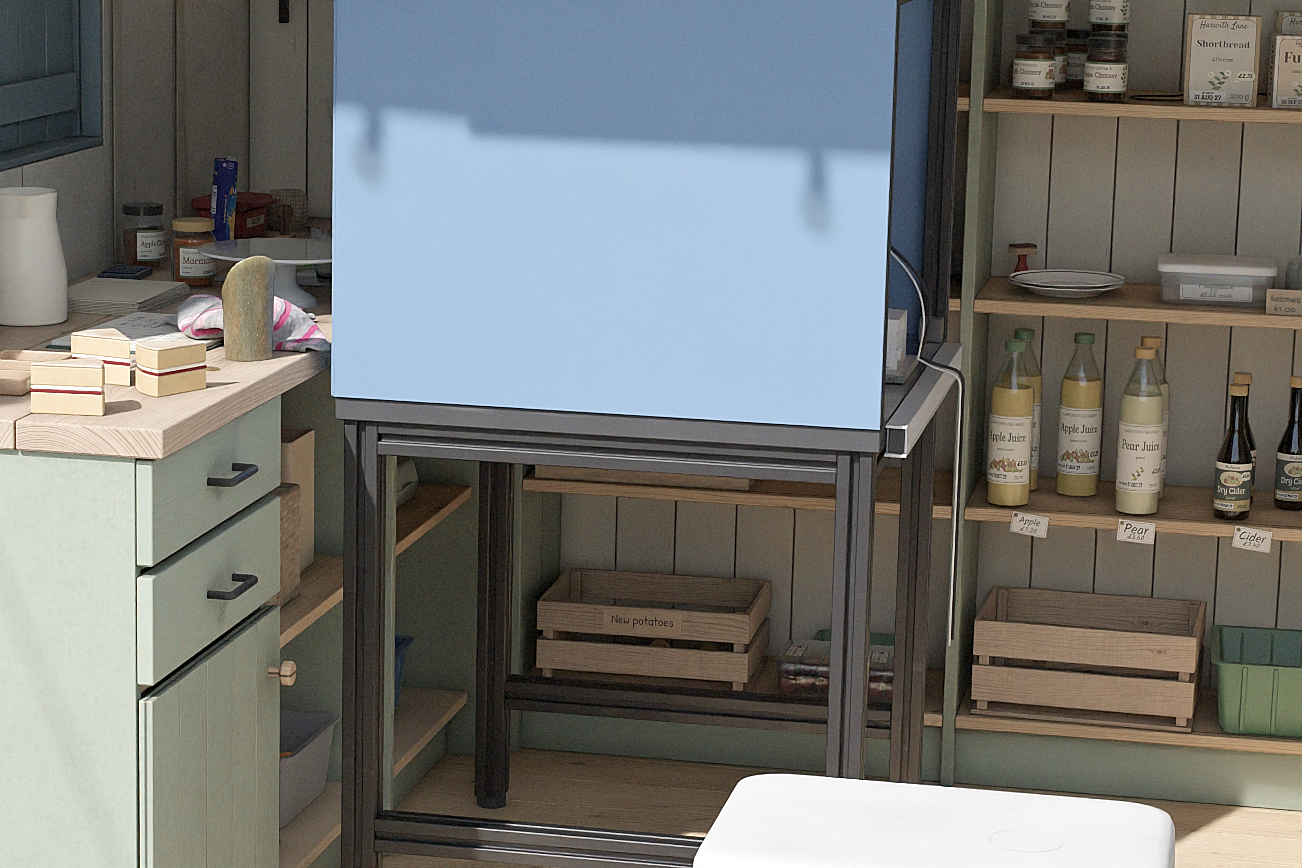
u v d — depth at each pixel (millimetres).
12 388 4098
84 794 4024
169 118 5534
